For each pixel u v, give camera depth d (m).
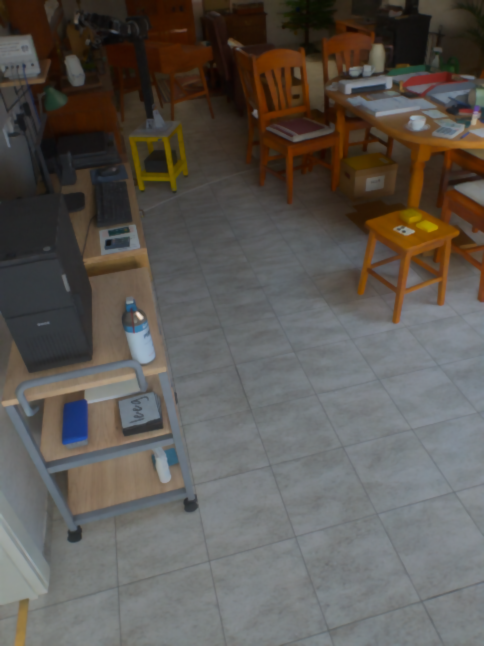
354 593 1.561
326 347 2.482
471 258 2.690
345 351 2.450
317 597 1.559
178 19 7.776
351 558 1.648
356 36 4.026
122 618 1.546
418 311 2.663
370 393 2.221
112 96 3.436
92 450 1.543
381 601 1.538
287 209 3.736
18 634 1.528
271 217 3.648
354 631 1.477
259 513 1.796
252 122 4.246
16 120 2.531
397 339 2.496
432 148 2.735
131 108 6.293
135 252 1.900
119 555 1.706
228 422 2.141
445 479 1.857
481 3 4.427
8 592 1.566
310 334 2.569
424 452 1.957
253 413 2.172
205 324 2.692
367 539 1.695
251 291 2.912
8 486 1.487
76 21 3.295
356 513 1.772
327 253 3.196
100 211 2.122
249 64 3.675
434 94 3.127
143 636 1.503
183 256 3.282
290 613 1.527
